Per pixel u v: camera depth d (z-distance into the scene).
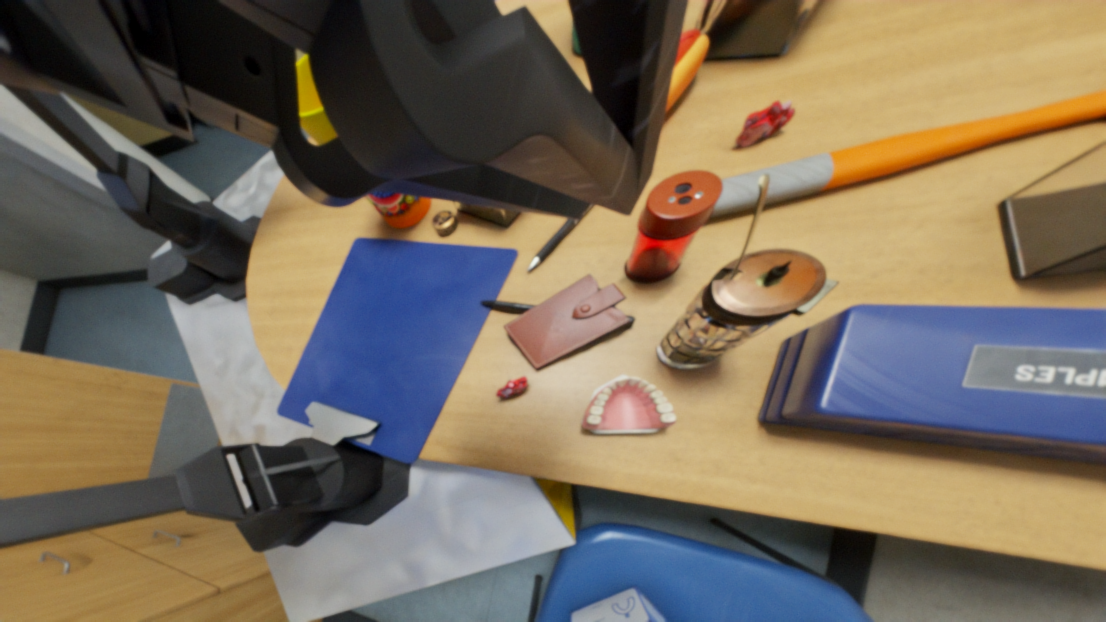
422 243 0.325
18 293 2.068
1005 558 0.467
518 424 0.276
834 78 0.224
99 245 1.491
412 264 0.326
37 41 0.054
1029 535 0.174
